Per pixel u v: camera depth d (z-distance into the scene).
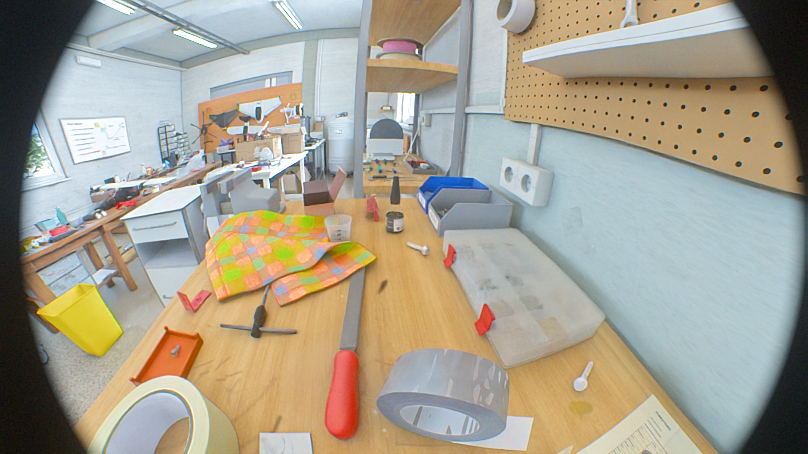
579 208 0.368
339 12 2.767
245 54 3.244
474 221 0.503
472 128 0.809
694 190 0.147
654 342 0.191
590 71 0.239
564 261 0.411
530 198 0.459
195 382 0.151
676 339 0.158
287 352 0.226
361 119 0.775
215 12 1.510
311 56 3.664
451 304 0.326
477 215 0.497
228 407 0.143
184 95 3.191
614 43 0.138
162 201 0.726
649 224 0.221
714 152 0.108
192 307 0.234
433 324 0.291
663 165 0.188
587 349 0.235
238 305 0.274
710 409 0.091
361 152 0.829
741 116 0.075
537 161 0.482
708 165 0.117
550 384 0.200
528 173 0.459
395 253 0.440
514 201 0.590
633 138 0.216
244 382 0.175
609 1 0.167
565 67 0.264
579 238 0.371
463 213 0.490
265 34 3.042
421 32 1.048
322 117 4.310
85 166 1.306
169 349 0.168
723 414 0.078
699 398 0.107
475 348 0.256
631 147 0.237
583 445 0.125
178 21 1.343
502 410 0.117
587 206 0.348
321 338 0.254
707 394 0.100
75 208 1.214
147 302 1.071
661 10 0.109
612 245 0.293
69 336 0.436
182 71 2.904
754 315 0.076
